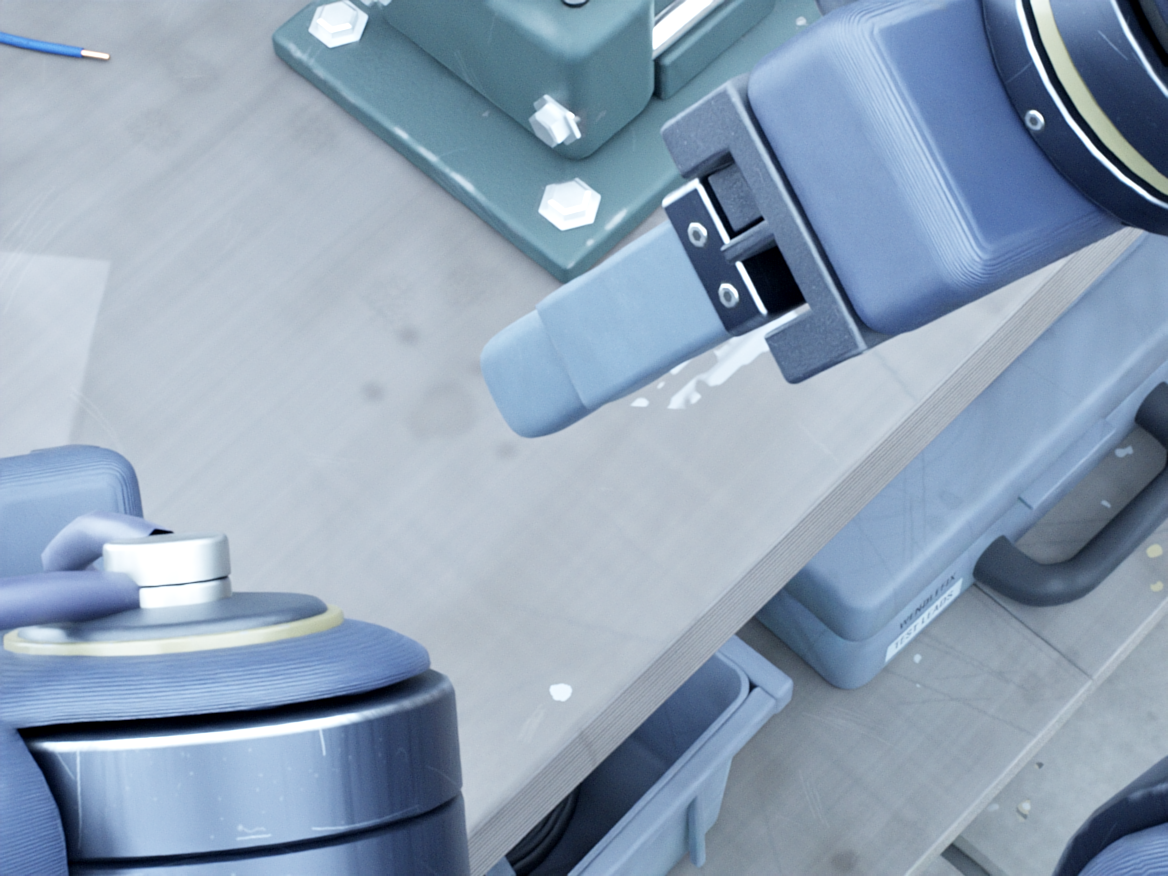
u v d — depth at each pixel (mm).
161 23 871
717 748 1317
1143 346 1490
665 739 1465
